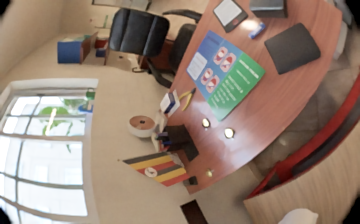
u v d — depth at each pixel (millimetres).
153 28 978
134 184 513
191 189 539
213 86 439
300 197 195
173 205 494
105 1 3681
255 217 327
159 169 456
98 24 2192
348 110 178
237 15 305
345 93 228
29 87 601
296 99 197
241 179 752
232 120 370
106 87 979
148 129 692
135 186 507
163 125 757
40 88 706
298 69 184
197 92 519
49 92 777
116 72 1232
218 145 416
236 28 328
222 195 613
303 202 175
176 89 668
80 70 1010
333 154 129
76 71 972
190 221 431
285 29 188
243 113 335
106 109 801
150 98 1101
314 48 125
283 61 207
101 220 307
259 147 283
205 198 573
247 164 890
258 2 195
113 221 329
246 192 667
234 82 357
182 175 464
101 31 2369
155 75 1051
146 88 1203
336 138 229
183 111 610
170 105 671
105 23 2266
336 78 292
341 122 231
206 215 488
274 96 250
